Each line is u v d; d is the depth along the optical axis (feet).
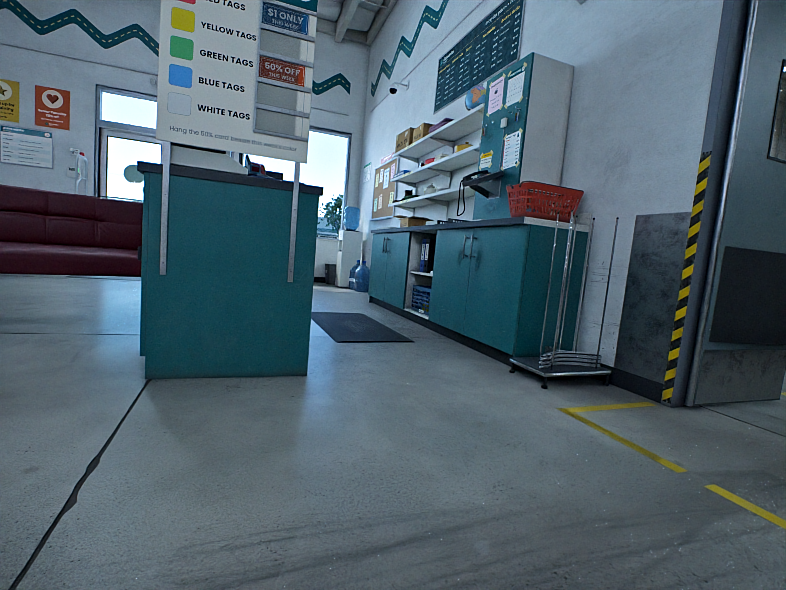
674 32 6.578
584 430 5.151
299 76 5.714
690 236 6.185
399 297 13.314
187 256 5.547
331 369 6.828
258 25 5.451
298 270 6.109
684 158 6.358
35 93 18.420
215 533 2.755
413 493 3.446
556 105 8.503
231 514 2.966
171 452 3.741
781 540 3.199
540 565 2.727
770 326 6.517
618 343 7.325
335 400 5.433
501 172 8.782
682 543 3.068
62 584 2.233
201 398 5.079
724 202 5.986
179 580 2.343
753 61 5.836
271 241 5.916
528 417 5.436
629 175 7.272
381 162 20.525
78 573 2.317
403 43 18.392
